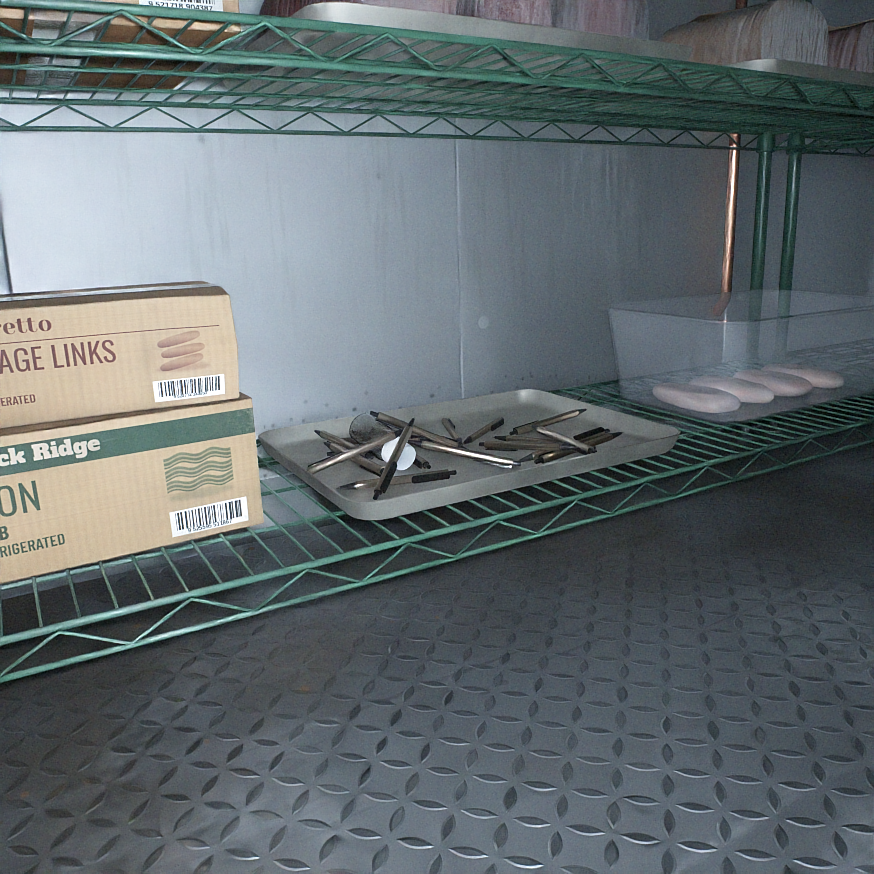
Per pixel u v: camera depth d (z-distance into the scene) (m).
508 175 1.260
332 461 0.898
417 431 0.946
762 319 1.661
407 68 0.623
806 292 1.719
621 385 1.360
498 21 0.701
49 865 0.574
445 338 1.268
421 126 1.164
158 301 0.674
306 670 0.831
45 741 0.719
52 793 0.651
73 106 0.927
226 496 0.743
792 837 0.581
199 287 0.760
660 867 0.560
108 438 0.672
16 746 0.712
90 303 0.650
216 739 0.720
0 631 0.573
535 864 0.567
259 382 1.125
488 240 1.269
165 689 0.801
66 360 0.653
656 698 0.763
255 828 0.610
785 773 0.650
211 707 0.769
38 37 0.593
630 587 0.995
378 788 0.652
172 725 0.741
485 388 1.330
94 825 0.614
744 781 0.644
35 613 0.967
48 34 0.586
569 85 0.705
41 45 0.492
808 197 1.653
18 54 0.632
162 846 0.592
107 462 0.676
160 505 0.710
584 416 1.116
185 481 0.717
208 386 0.711
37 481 0.648
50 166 0.929
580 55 0.705
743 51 0.974
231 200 1.048
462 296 1.267
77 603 0.615
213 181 1.031
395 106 1.137
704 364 1.598
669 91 0.766
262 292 1.098
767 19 0.948
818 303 1.750
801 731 0.703
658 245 1.461
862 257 1.799
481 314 1.293
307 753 0.698
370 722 0.740
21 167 0.914
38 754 0.701
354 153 1.121
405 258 1.200
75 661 0.592
